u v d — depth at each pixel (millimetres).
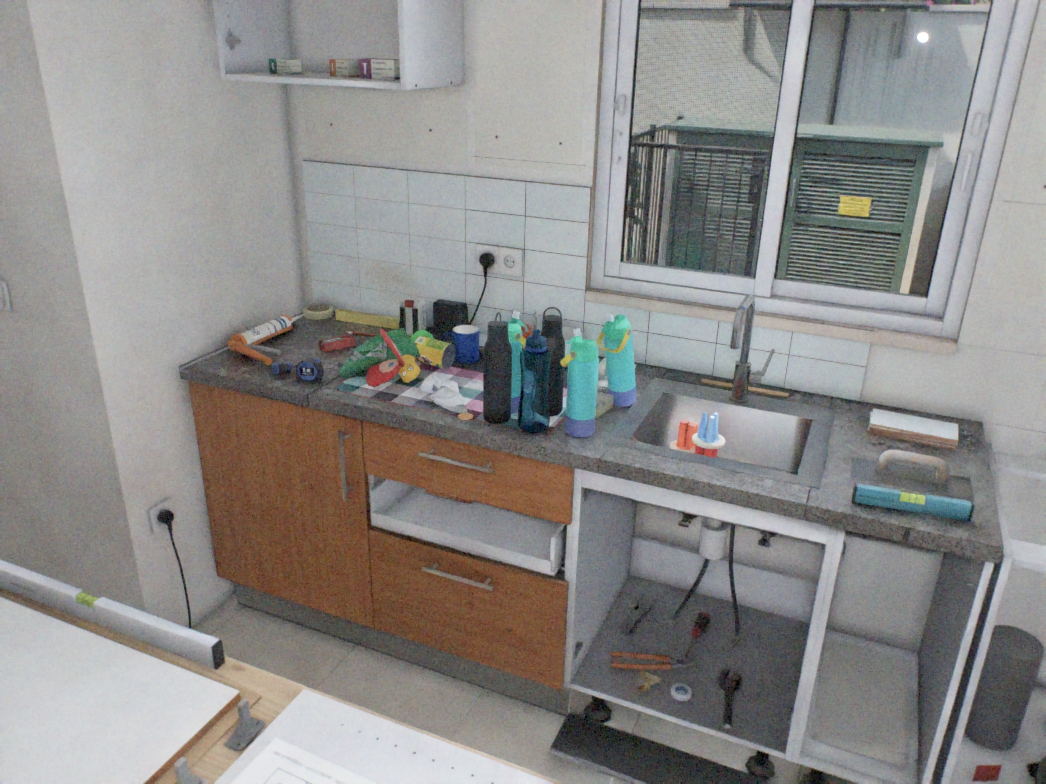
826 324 2207
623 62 2217
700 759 2196
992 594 1694
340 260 2772
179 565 2509
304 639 2642
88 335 2144
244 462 2427
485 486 2096
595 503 2153
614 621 2485
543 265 2475
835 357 2222
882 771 1977
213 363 2391
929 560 2272
